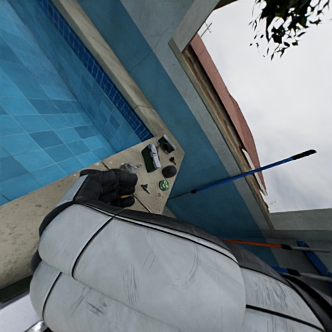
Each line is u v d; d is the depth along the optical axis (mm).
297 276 732
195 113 685
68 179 174
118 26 586
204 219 1295
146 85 712
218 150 756
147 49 595
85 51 528
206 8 498
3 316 63
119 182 110
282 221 942
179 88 643
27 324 68
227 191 919
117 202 144
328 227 730
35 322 70
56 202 149
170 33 517
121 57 675
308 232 801
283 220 943
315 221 800
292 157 588
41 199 139
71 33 504
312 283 669
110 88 590
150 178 356
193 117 704
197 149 821
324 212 805
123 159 299
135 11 521
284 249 888
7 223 109
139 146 393
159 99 730
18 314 67
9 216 112
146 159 355
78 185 60
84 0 577
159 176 405
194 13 483
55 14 483
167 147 496
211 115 651
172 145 511
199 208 1214
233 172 799
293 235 877
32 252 113
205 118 677
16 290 79
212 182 934
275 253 905
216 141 727
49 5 470
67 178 174
